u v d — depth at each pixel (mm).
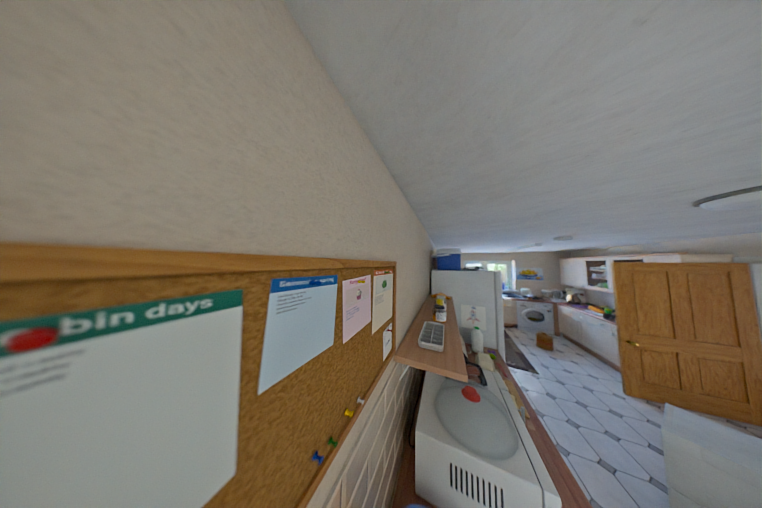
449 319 893
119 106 90
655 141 388
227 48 136
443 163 481
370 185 394
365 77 260
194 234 117
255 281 144
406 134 374
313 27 206
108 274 79
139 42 97
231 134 138
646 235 1580
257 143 157
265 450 149
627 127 349
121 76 91
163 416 96
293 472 176
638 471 1053
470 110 314
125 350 85
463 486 444
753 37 210
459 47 223
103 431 79
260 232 159
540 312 3180
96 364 78
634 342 1642
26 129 70
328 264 226
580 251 3230
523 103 300
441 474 469
